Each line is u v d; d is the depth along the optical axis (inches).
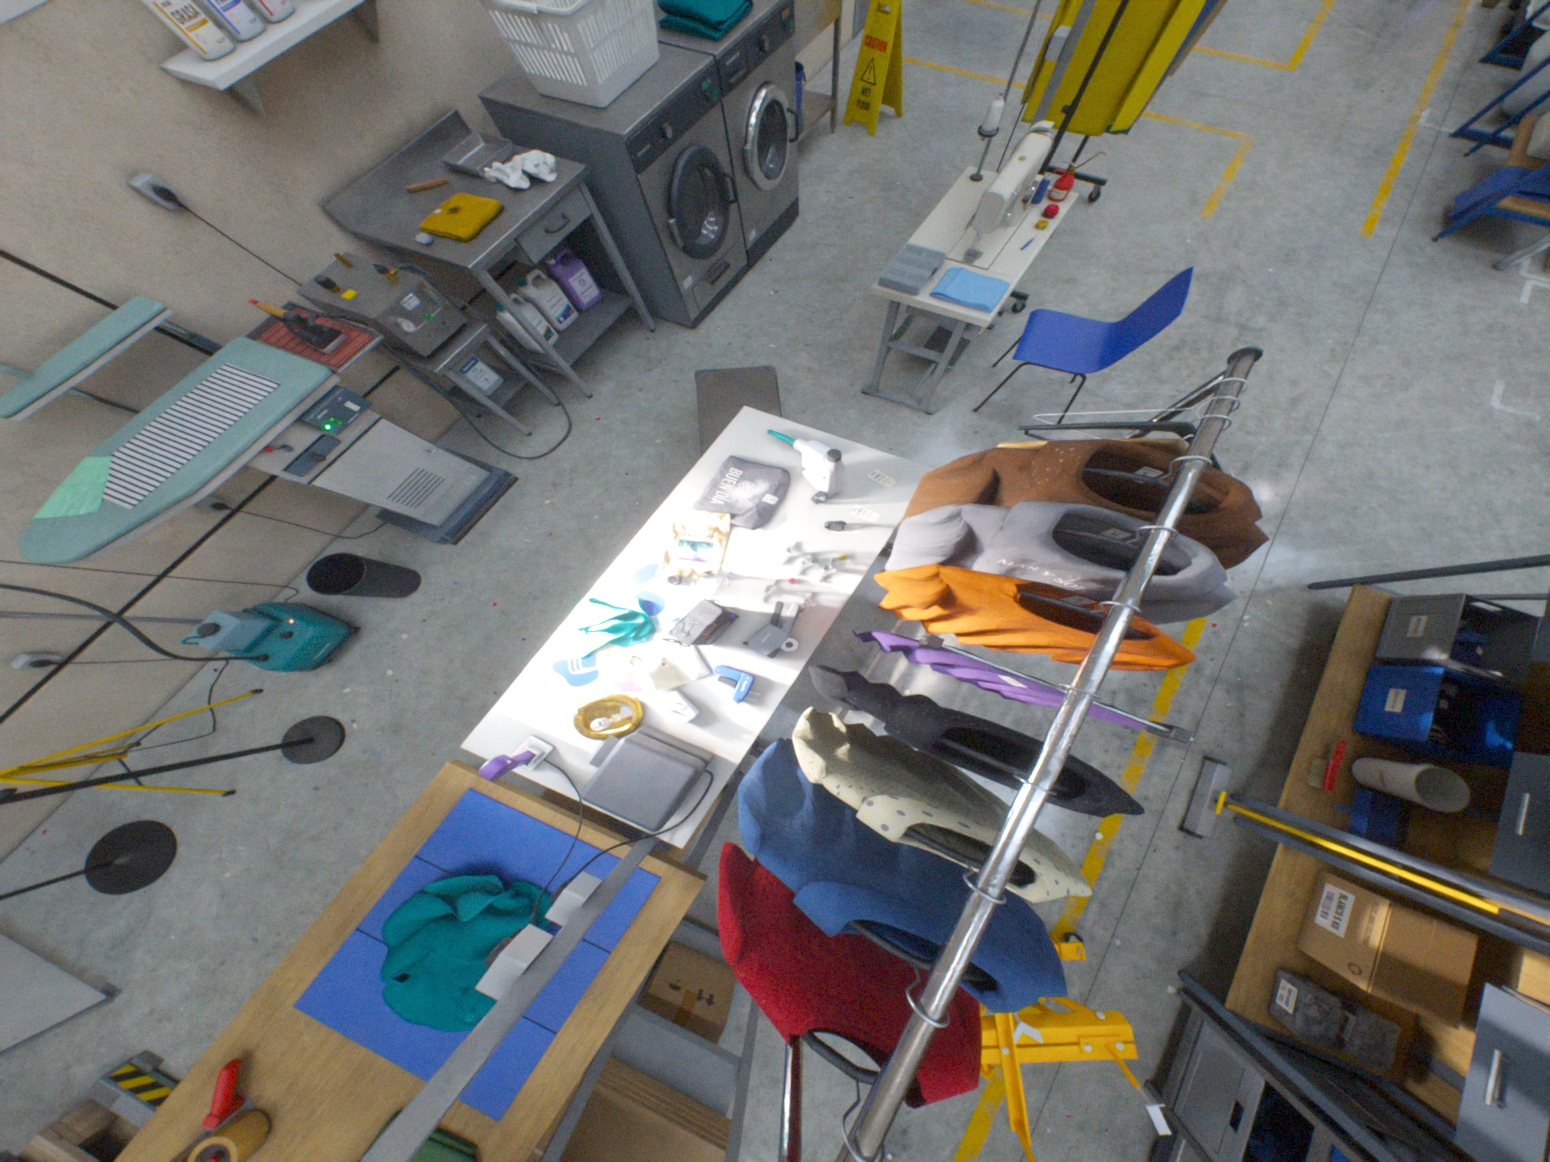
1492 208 98.78
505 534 87.38
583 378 97.72
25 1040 58.94
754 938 21.94
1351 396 95.07
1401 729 63.50
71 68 42.28
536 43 57.36
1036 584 24.02
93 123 44.61
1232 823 72.20
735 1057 48.50
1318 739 68.50
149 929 69.06
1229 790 73.58
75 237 47.20
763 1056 64.13
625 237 80.77
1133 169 115.02
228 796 74.35
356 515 88.02
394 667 80.20
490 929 36.39
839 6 94.71
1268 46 128.98
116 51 43.58
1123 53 61.50
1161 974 66.56
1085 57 63.30
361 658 80.70
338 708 78.25
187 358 58.38
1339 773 67.12
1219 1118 54.84
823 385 96.78
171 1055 64.62
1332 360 97.73
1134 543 25.15
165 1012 66.07
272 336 58.38
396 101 61.16
